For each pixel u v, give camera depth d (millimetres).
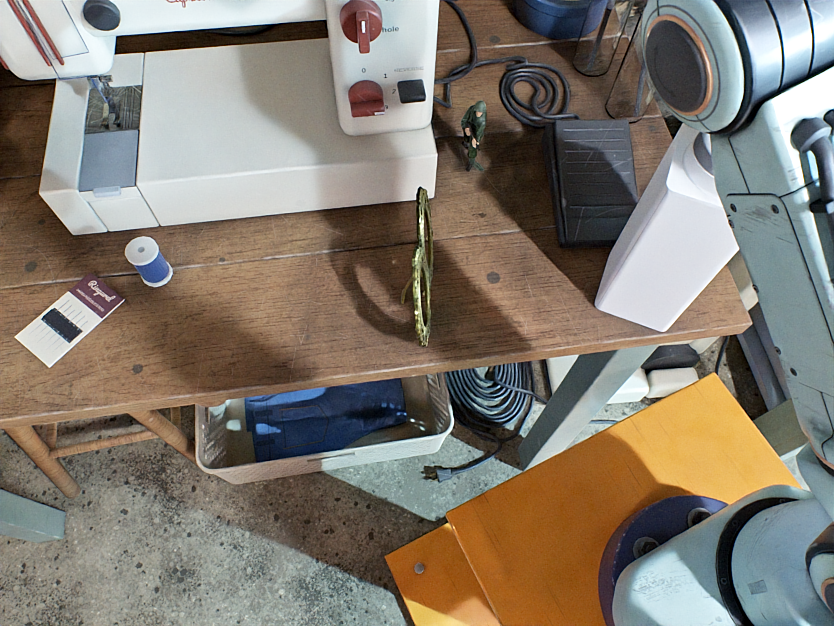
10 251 639
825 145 232
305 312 616
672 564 427
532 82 762
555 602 582
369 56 533
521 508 620
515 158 712
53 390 573
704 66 237
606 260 652
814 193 243
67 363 585
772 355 1362
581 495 628
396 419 1321
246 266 638
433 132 661
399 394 1343
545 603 582
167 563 1200
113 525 1229
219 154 608
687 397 678
